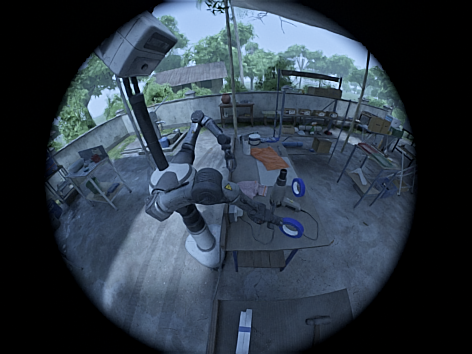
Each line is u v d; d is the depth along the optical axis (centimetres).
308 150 228.0
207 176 32.8
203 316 79.6
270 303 36.7
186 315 79.6
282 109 173.8
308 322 27.5
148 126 40.6
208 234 93.6
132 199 192.9
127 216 165.5
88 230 141.9
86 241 127.0
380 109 331.7
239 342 26.0
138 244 132.3
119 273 102.4
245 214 71.8
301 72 159.9
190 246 107.6
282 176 60.4
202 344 61.0
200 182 31.5
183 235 142.7
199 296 93.1
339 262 99.4
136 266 111.4
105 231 143.5
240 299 90.2
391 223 112.0
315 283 90.6
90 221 155.6
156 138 45.3
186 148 69.4
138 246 130.3
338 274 90.9
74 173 131.3
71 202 192.1
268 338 27.1
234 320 33.2
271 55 1531.6
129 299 83.4
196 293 95.1
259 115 436.3
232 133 373.9
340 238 118.6
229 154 66.4
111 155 360.3
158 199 37.9
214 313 32.5
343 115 389.8
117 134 436.6
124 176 250.0
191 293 95.0
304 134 203.4
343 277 87.3
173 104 421.8
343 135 341.9
